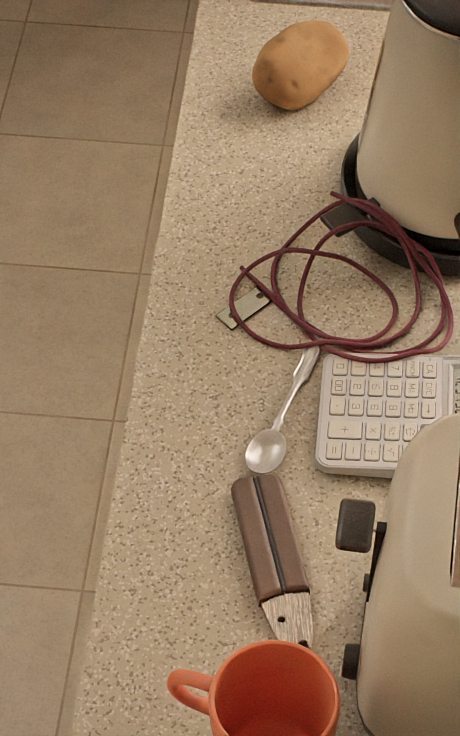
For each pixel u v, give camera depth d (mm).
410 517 811
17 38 2661
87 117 2551
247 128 1247
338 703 852
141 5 2715
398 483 839
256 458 1057
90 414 2201
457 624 779
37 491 2125
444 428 844
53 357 2260
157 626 985
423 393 1074
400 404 1070
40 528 2090
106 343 2276
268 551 1003
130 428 1074
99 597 997
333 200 1202
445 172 1086
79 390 2226
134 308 2315
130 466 1056
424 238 1142
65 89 2589
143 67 2622
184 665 969
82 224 2413
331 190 1209
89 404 2211
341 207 1142
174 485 1047
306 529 1028
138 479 1050
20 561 2060
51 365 2251
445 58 1013
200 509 1037
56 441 2173
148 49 2649
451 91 1031
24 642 1990
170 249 1171
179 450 1064
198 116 1255
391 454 1046
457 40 999
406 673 834
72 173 2476
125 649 975
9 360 2256
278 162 1226
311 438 1071
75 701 1943
